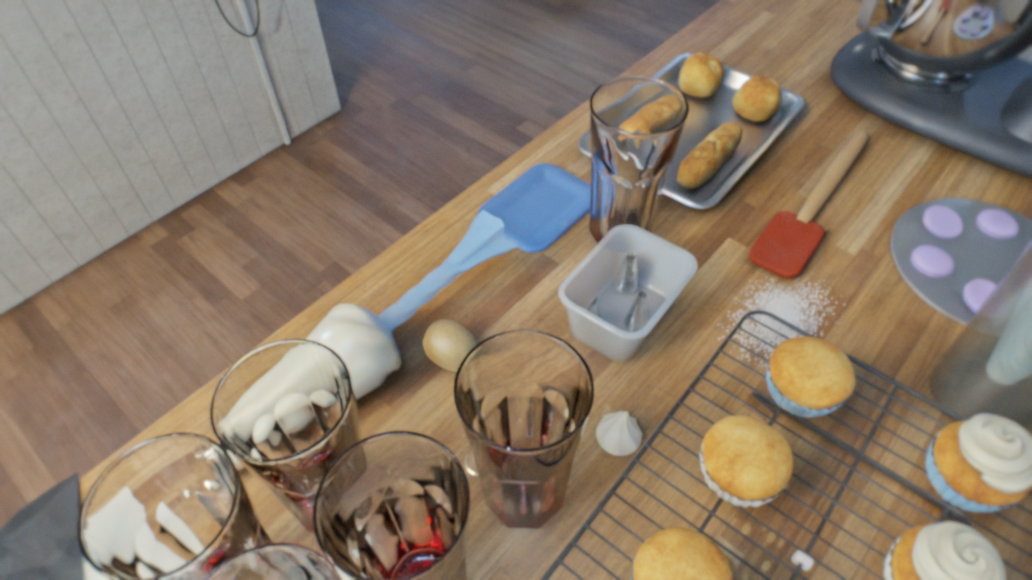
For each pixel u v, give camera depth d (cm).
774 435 47.4
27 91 161.7
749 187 76.9
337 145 228.2
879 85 83.1
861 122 84.0
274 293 187.6
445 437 58.0
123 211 197.1
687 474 55.3
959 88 81.6
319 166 221.5
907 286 67.3
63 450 158.5
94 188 186.9
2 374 172.5
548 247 71.7
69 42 163.2
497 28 273.3
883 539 51.6
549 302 67.0
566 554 46.9
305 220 205.7
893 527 52.1
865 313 65.3
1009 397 59.1
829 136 82.4
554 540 52.2
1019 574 49.6
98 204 190.2
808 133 82.8
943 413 58.2
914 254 68.6
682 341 63.7
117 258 197.5
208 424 59.3
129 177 193.1
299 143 229.4
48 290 190.3
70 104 170.8
